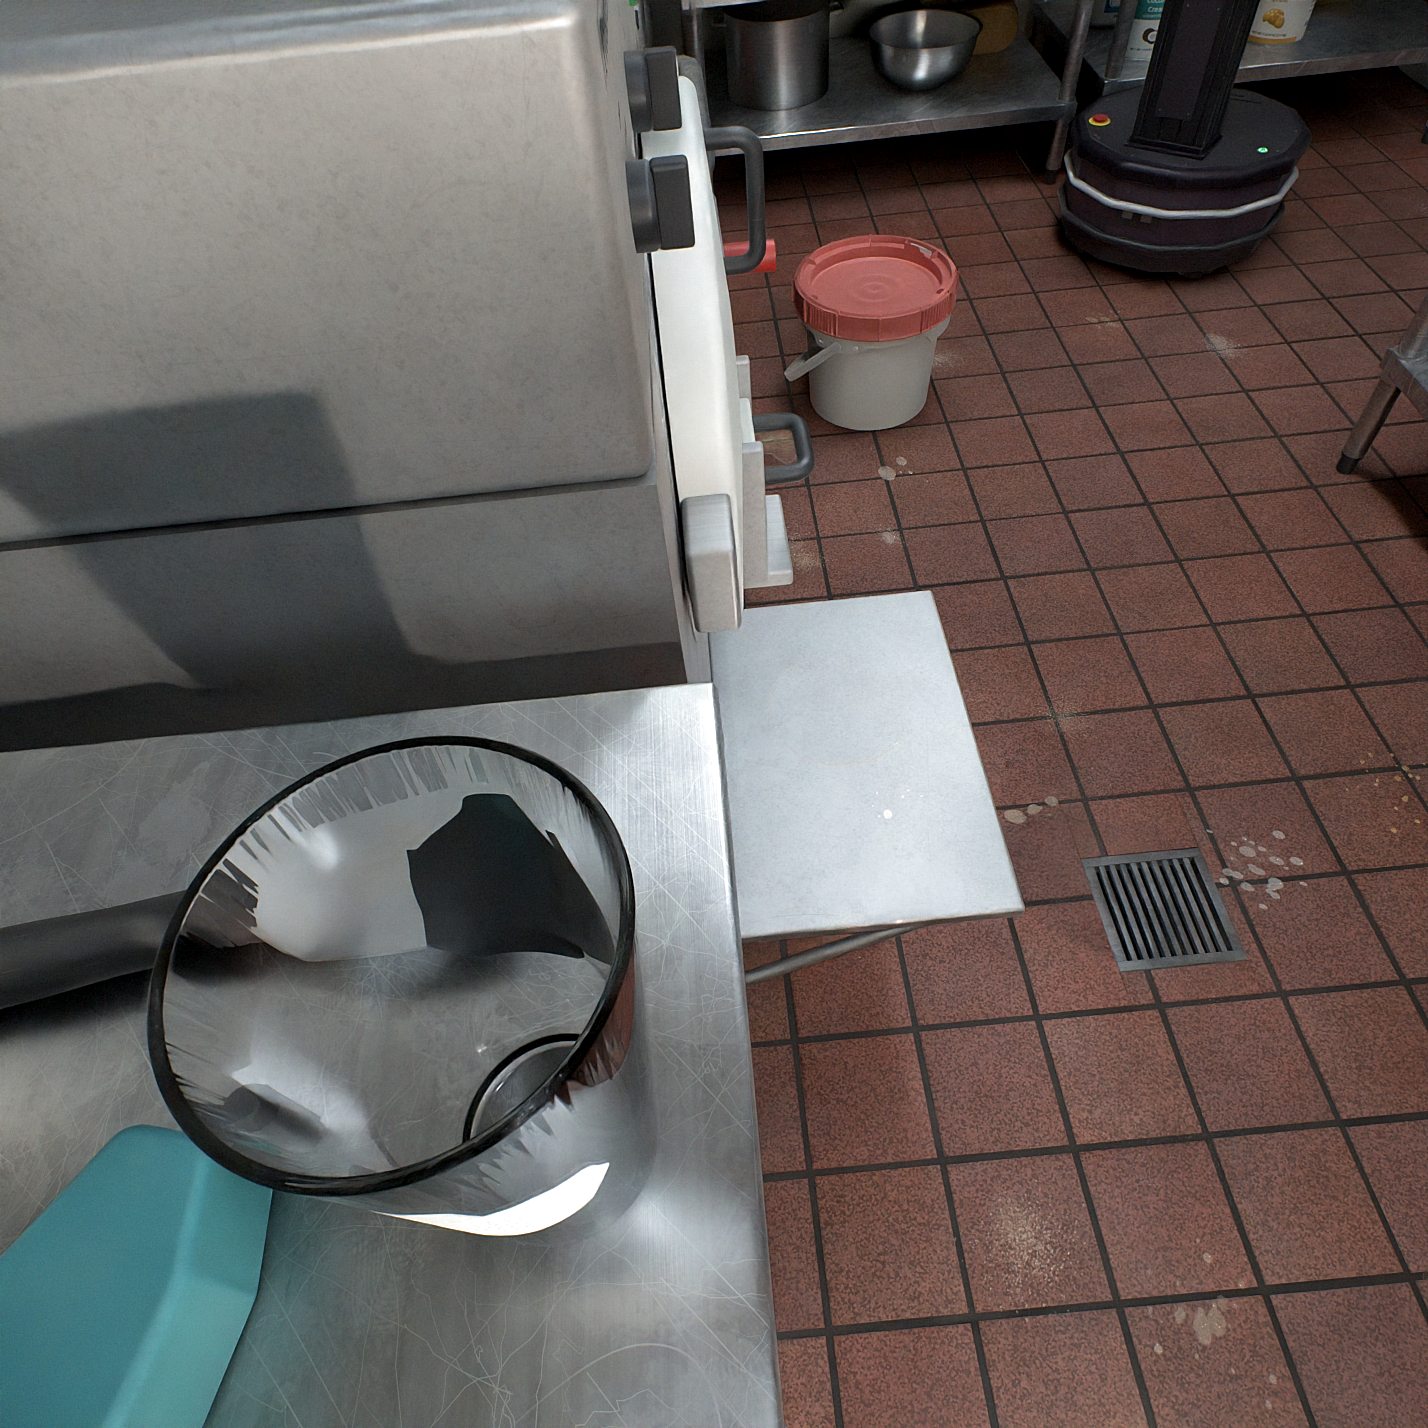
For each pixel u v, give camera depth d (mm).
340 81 242
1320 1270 1008
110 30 237
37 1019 323
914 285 1845
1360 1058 1137
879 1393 971
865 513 1805
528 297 291
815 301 1771
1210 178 2013
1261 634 1552
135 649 400
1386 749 1400
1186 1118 1110
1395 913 1245
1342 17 2524
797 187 2673
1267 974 1207
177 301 284
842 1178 1097
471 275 284
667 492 431
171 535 353
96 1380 221
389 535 361
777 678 987
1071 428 1919
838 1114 1141
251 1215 267
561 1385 249
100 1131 298
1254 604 1593
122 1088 306
